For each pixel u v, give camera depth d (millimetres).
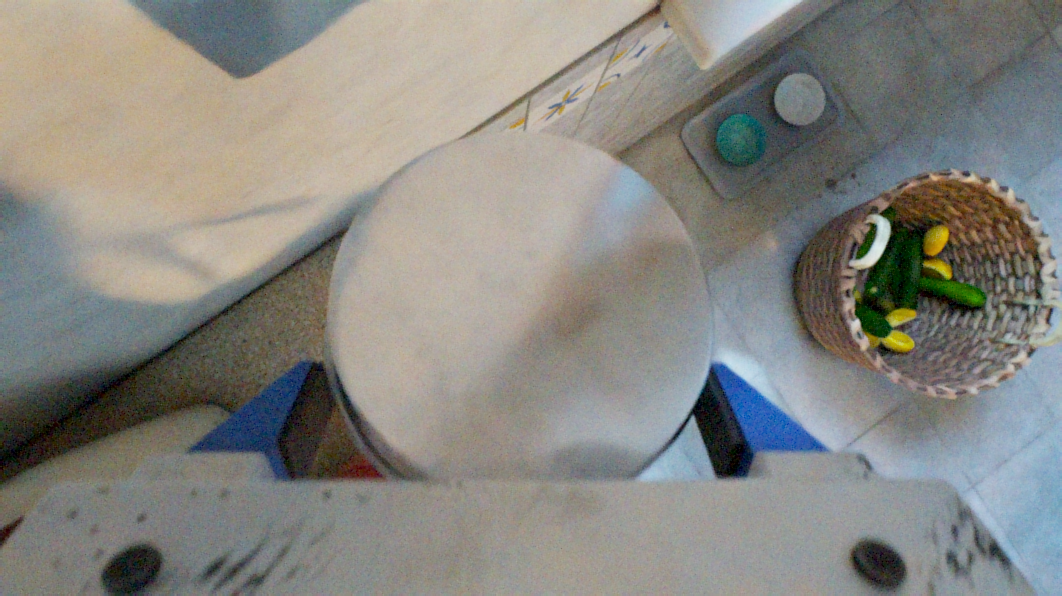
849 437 1487
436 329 115
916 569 71
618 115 884
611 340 121
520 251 122
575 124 726
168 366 507
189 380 508
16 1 145
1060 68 1531
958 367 1282
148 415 506
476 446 110
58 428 500
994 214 1248
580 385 117
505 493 79
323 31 236
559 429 114
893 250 1420
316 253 517
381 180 463
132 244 298
